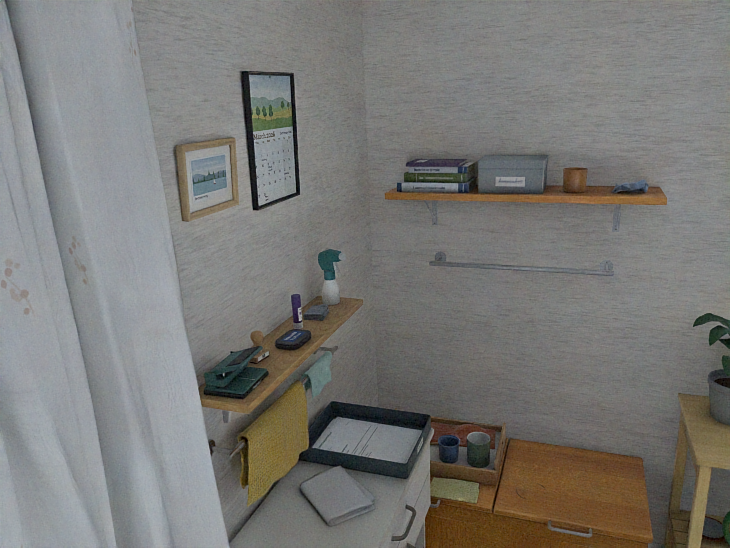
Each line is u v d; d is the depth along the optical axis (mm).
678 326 1982
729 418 1812
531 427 2266
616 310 2034
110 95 834
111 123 846
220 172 1284
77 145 832
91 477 872
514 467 2105
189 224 1213
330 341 1948
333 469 1613
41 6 738
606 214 1955
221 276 1333
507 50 1911
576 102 1888
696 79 1762
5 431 712
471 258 2152
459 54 1963
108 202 884
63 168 730
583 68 1854
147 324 960
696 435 1778
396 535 1544
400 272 2261
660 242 1925
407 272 2251
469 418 2344
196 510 1100
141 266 926
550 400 2209
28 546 753
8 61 672
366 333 2277
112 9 812
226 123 1315
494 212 2076
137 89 894
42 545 764
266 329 1541
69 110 817
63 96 804
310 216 1748
